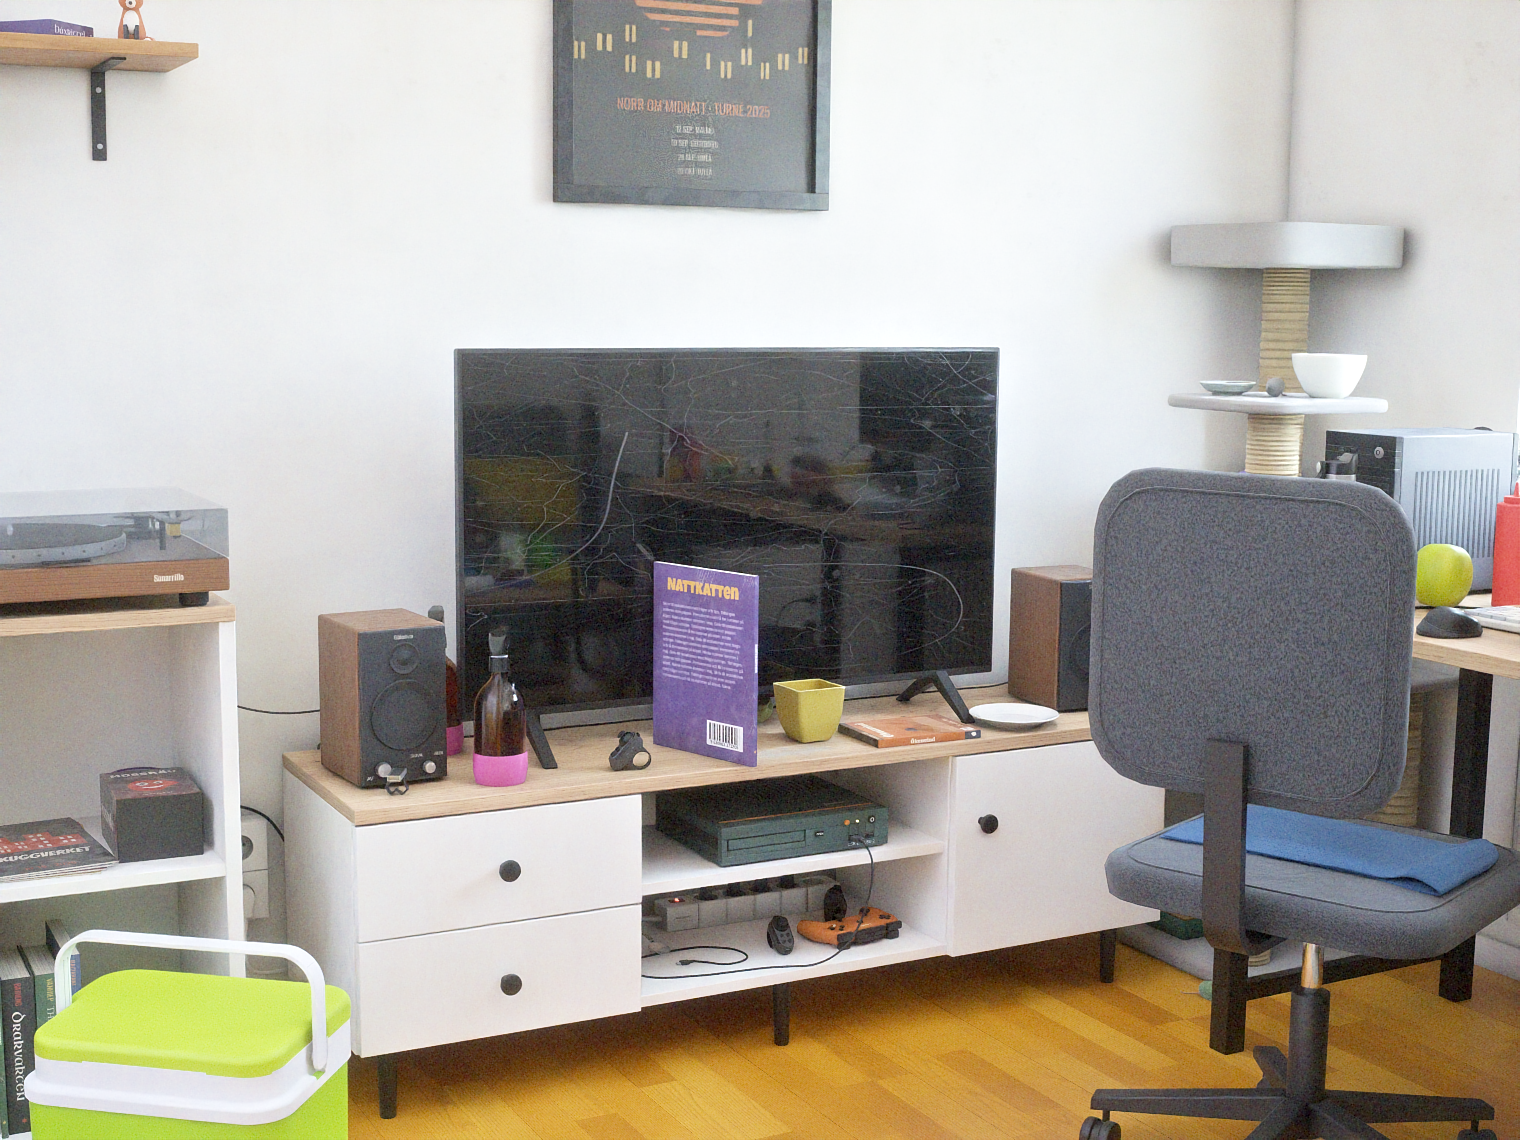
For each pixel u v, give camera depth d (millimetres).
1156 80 3719
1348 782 2295
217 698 2671
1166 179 3758
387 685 2816
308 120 2982
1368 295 3734
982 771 3207
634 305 3273
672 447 3098
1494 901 2480
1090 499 3766
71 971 2637
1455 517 3070
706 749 3056
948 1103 2938
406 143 3058
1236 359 3894
